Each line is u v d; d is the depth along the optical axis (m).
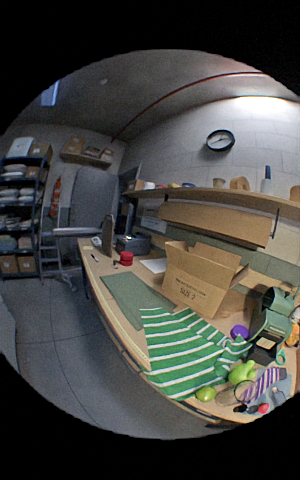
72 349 0.529
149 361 0.209
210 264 0.389
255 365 0.160
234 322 0.396
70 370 0.308
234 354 0.230
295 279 0.416
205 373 0.174
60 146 1.011
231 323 0.391
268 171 0.390
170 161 1.100
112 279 0.572
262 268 0.592
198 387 0.128
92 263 0.674
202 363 0.211
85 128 1.134
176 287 0.540
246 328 0.324
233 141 0.594
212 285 0.424
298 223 0.406
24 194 0.706
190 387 0.131
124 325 0.321
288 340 0.184
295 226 0.424
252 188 0.606
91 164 1.671
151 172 1.325
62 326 0.705
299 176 0.333
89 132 1.265
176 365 0.205
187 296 0.500
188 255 0.446
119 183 2.183
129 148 1.844
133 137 1.729
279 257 0.511
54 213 1.403
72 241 1.821
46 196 1.250
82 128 1.102
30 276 1.027
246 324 0.376
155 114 1.028
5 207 0.537
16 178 0.437
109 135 1.572
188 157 0.939
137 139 1.645
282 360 0.122
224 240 0.782
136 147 1.640
